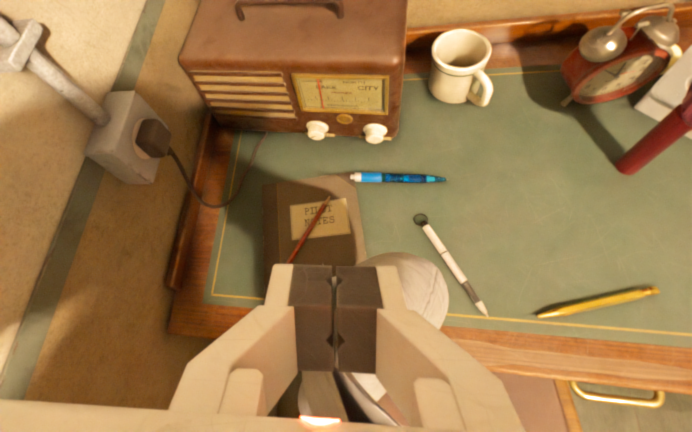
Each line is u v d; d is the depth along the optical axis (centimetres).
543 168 55.5
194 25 56.8
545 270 49.3
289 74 51.9
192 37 55.6
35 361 35.6
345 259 55.0
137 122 45.1
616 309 45.7
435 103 64.6
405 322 7.5
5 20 33.8
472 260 51.8
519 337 46.6
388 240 55.6
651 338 43.7
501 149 58.2
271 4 51.4
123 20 49.3
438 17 65.9
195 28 56.4
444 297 31.7
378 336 8.1
